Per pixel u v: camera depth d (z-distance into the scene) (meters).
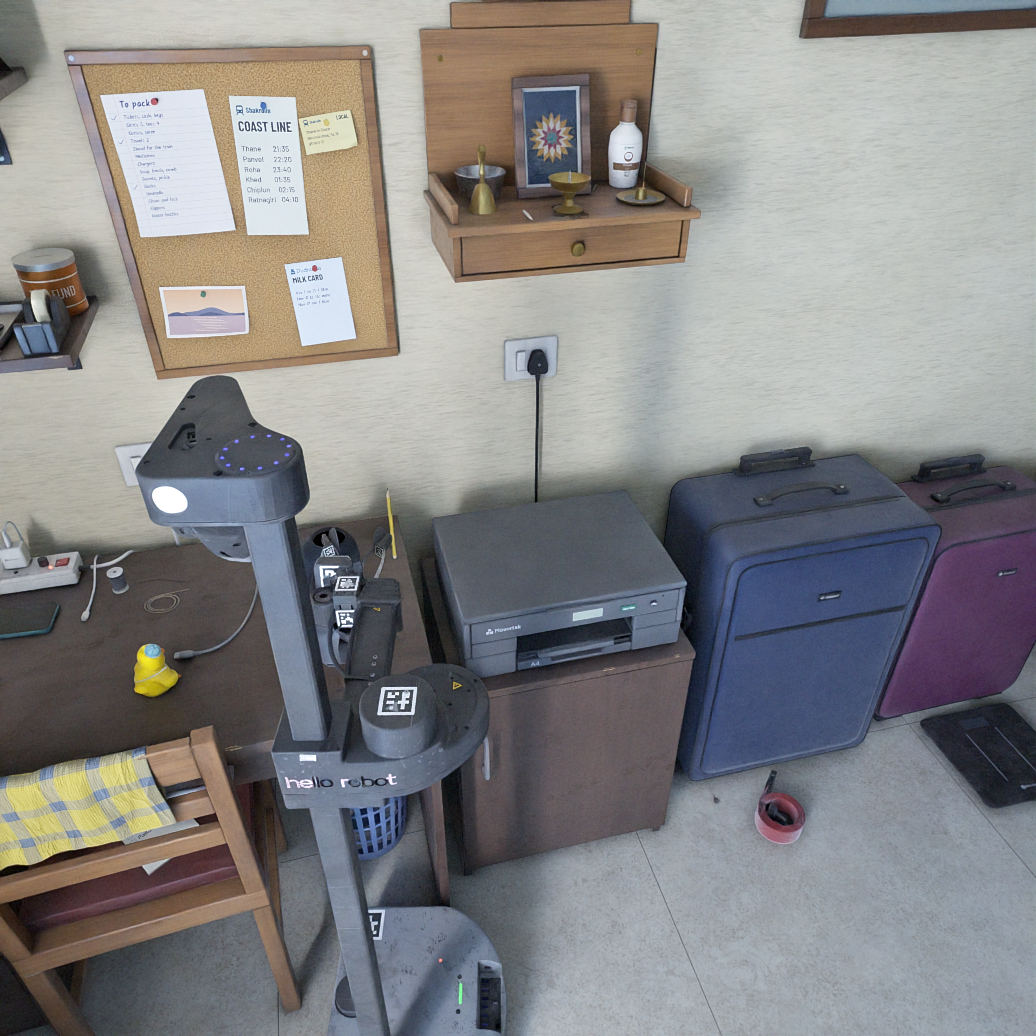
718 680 1.858
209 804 1.232
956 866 1.916
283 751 0.871
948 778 2.112
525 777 1.703
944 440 2.108
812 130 1.560
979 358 1.981
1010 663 2.187
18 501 1.585
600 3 1.340
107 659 1.414
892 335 1.878
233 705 1.330
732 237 1.642
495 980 1.600
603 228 1.333
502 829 1.787
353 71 1.309
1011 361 2.012
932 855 1.938
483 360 1.658
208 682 1.370
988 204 1.747
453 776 1.795
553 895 1.853
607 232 1.339
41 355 1.211
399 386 1.645
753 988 1.695
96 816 1.139
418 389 1.659
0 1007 1.525
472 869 1.844
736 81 1.474
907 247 1.757
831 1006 1.669
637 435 1.859
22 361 1.203
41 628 1.464
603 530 1.667
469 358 1.648
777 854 1.937
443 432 1.729
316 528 1.722
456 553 1.605
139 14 1.212
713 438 1.918
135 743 1.269
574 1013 1.655
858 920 1.811
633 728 1.700
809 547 1.690
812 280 1.744
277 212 1.393
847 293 1.784
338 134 1.348
